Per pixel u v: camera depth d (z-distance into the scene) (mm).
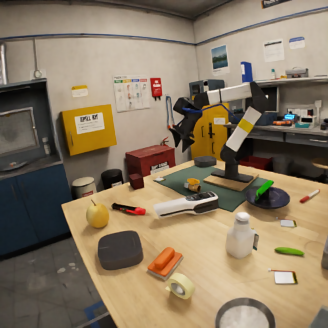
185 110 818
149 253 480
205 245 486
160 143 3155
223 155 820
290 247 414
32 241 1597
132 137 2839
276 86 2184
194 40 3239
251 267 385
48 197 1662
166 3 2575
